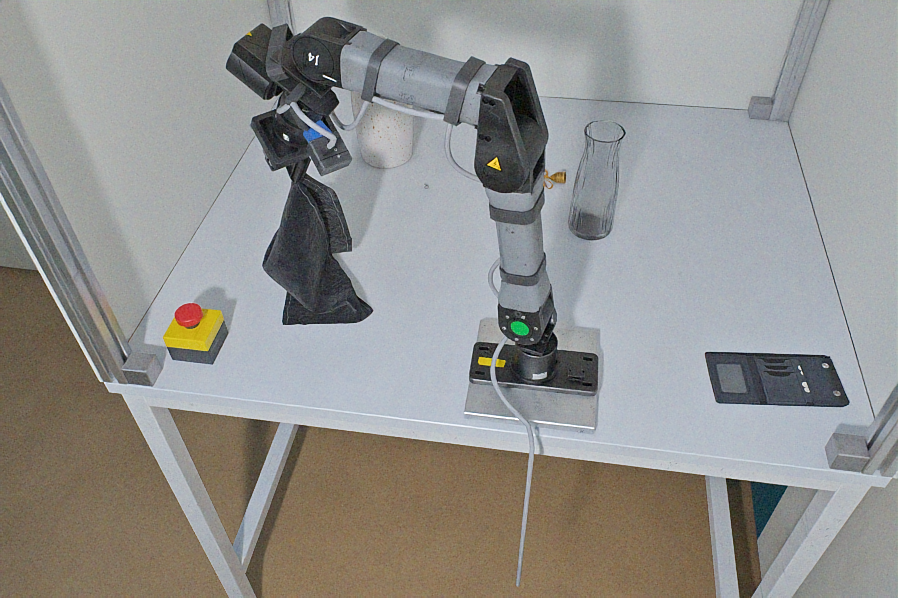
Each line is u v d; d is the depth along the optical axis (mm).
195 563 1894
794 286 1256
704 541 1909
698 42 1562
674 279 1274
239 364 1159
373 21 1644
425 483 2043
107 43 1066
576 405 1072
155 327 1218
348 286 1233
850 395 1094
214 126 1421
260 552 1911
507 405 1046
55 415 2230
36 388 2304
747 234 1353
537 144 855
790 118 1597
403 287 1273
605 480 2039
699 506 1979
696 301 1236
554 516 1966
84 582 1864
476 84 802
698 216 1392
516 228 911
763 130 1590
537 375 1080
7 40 876
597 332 1191
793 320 1201
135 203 1178
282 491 2034
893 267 1055
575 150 1551
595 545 1907
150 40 1175
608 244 1341
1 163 865
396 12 1621
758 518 1916
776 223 1373
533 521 1957
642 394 1103
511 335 1044
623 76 1641
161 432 1236
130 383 1132
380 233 1375
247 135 1575
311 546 1920
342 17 1649
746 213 1395
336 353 1171
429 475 2061
